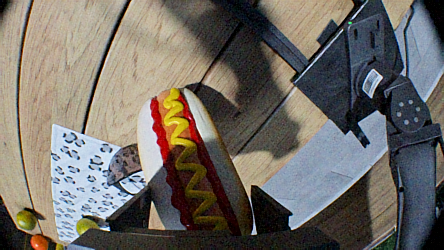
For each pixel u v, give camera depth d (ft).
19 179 0.961
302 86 0.843
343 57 0.782
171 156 0.530
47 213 1.253
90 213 1.307
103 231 0.232
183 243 0.227
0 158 0.817
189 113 0.579
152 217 1.456
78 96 0.753
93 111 0.815
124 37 0.660
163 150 0.531
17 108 0.693
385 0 0.687
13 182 0.966
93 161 0.989
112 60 0.702
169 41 0.710
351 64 0.773
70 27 0.573
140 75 0.768
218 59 0.807
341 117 1.027
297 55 0.766
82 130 0.873
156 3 0.611
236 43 0.765
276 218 0.338
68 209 1.241
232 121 1.007
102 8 0.570
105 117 0.848
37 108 0.723
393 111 0.579
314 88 0.862
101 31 0.621
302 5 0.696
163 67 0.769
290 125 1.106
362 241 0.866
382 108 0.760
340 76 0.846
